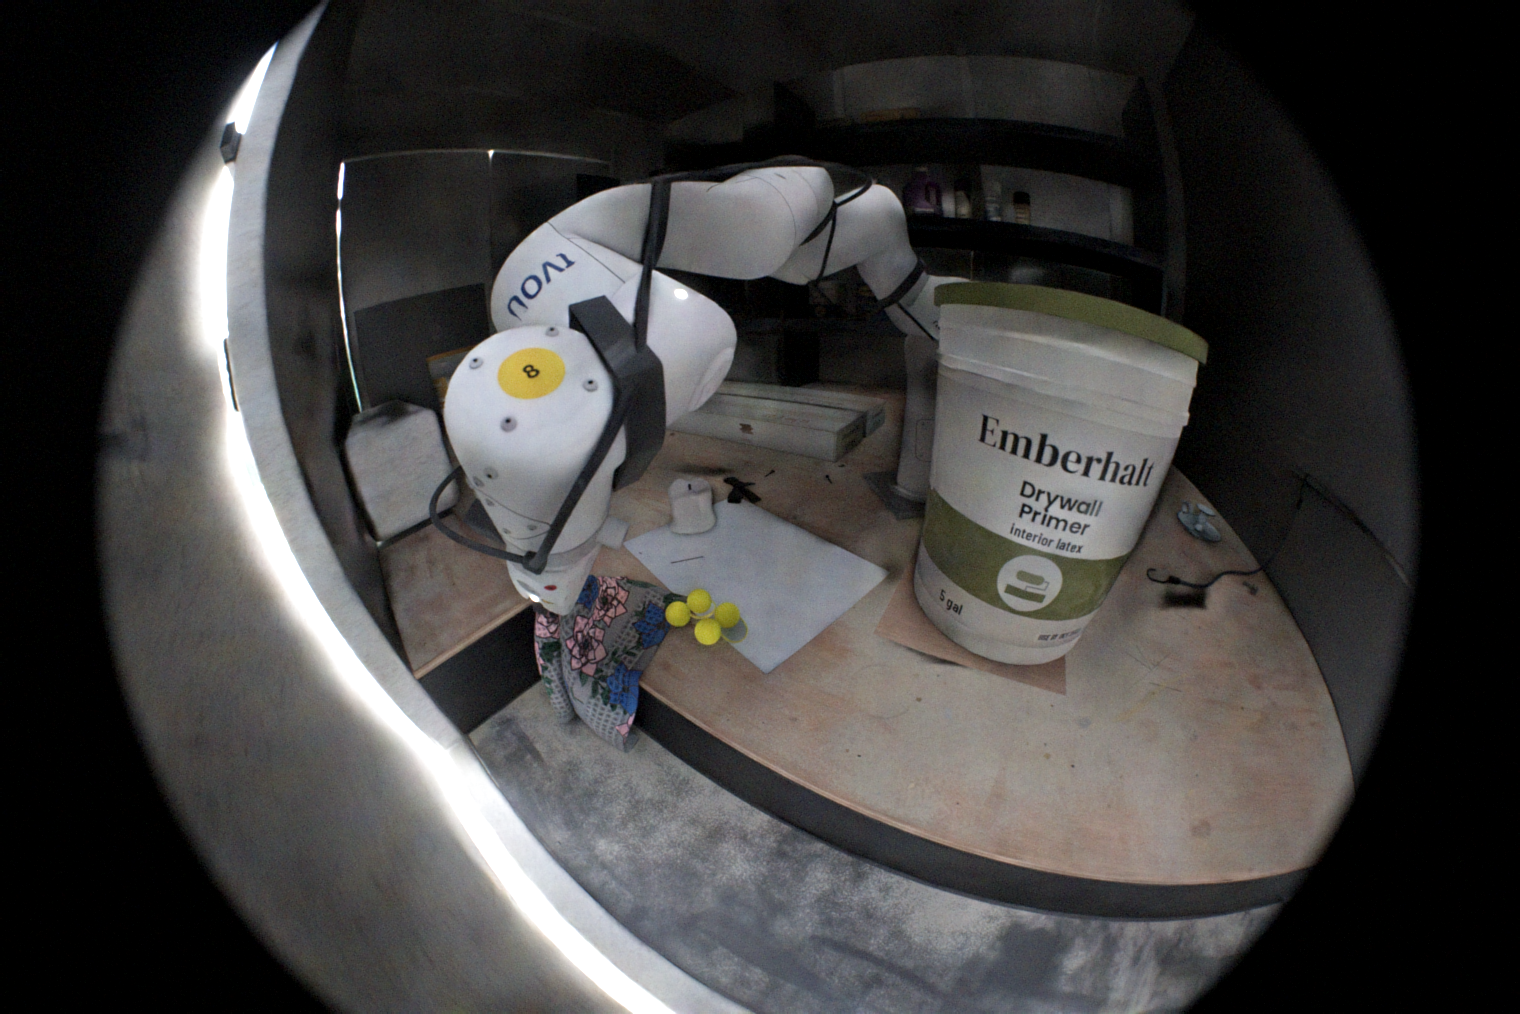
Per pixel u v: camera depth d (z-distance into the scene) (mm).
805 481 780
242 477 130
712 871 278
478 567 524
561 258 146
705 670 374
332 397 572
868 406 1036
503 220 1493
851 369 1768
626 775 377
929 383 586
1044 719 276
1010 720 285
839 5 564
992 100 793
